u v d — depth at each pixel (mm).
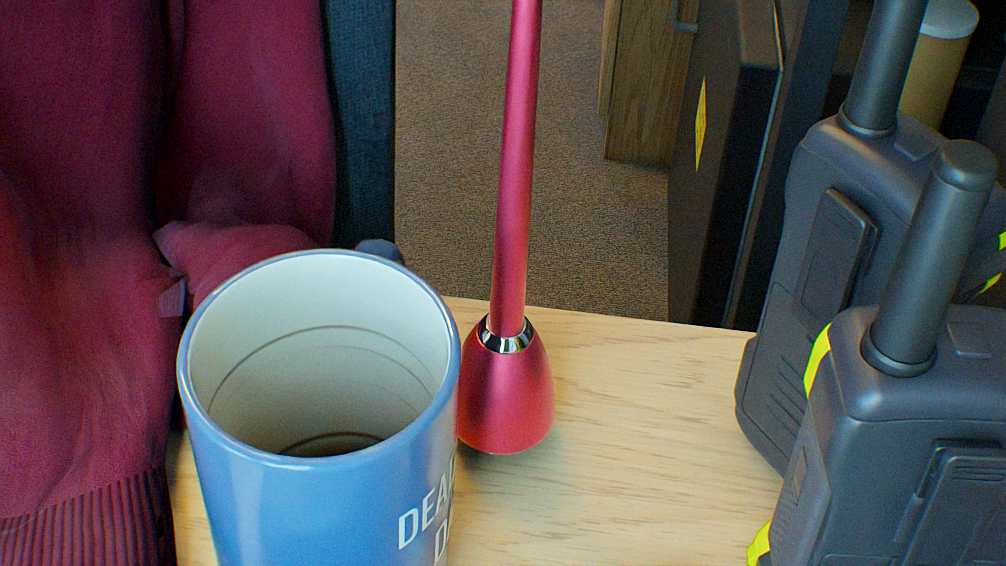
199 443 319
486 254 1638
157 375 432
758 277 1005
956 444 286
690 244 1343
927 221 259
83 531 384
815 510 313
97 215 503
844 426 288
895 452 291
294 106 550
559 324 484
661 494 425
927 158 343
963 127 1098
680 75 1698
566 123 1866
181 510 410
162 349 440
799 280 368
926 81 975
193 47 557
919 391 281
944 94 988
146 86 537
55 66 513
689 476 432
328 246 562
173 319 449
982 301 790
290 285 364
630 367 469
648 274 1626
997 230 336
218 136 577
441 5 2100
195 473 421
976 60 1103
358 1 566
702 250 1231
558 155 1806
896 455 292
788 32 1121
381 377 389
